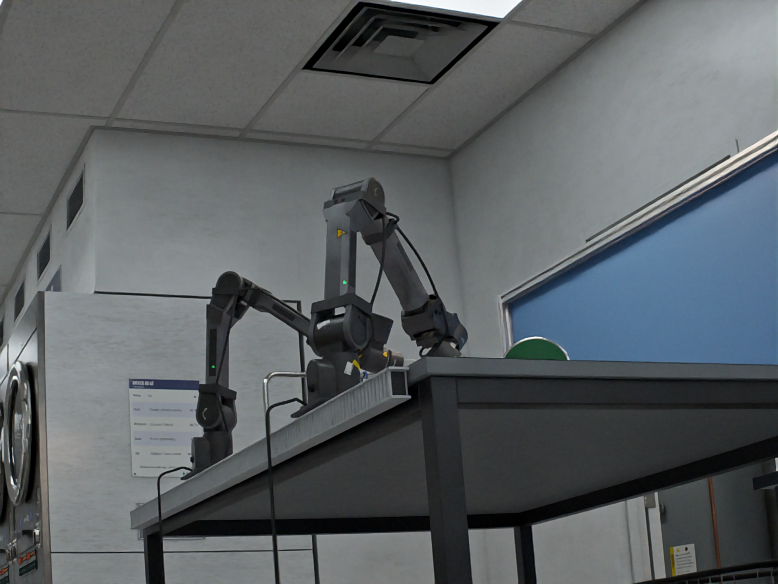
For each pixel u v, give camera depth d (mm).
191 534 3184
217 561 5185
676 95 4556
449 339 2530
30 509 5193
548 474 2856
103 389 5191
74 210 5800
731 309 2858
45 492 4975
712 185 2919
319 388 2164
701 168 4402
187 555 5142
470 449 2424
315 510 3160
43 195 6183
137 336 5312
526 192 5502
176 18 4621
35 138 5525
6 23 4512
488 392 1808
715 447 2696
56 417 5078
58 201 6193
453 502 1739
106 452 5124
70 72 4951
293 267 5686
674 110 4566
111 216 5405
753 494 6920
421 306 2469
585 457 2653
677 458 2802
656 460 2799
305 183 5824
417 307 2464
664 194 4610
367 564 5443
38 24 4549
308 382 2196
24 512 5338
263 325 5556
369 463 2494
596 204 5012
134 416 5209
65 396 5117
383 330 2737
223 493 2586
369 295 5800
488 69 5244
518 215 5556
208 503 2677
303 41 4888
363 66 5169
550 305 3569
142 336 5321
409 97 5459
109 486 5090
